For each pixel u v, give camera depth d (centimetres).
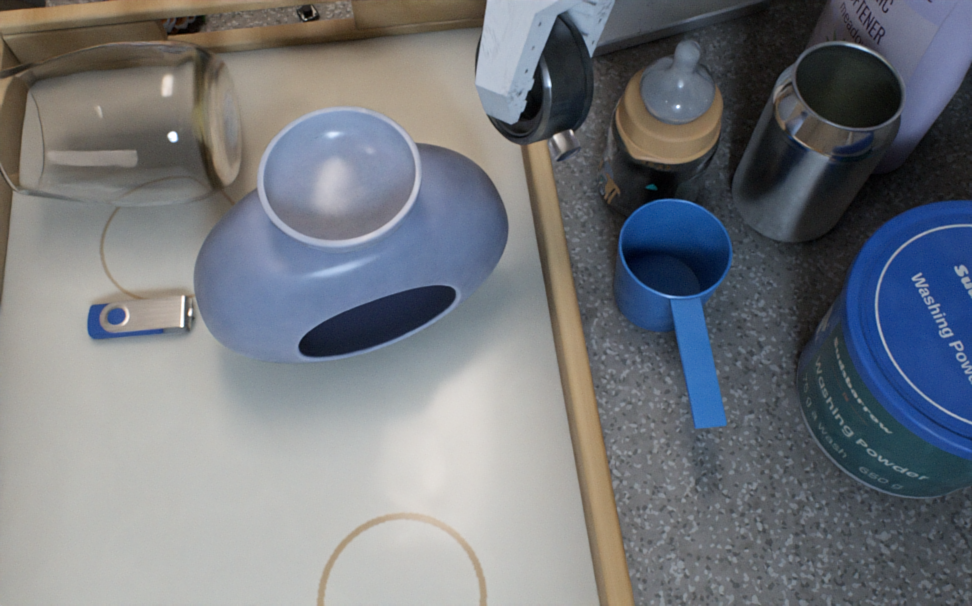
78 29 55.4
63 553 45.5
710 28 63.1
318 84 57.7
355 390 49.1
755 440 50.8
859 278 43.2
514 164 55.1
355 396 48.9
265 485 46.9
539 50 38.7
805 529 48.7
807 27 63.1
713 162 58.5
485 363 49.7
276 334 43.2
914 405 40.8
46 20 54.5
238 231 42.4
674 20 61.6
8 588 44.8
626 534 48.6
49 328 50.7
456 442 47.8
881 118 50.7
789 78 48.0
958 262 43.7
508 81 38.4
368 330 48.3
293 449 47.7
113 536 45.9
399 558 45.4
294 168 42.1
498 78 38.6
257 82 57.8
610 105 60.4
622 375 52.4
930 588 47.4
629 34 61.2
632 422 51.2
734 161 58.5
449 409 48.6
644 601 47.2
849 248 55.8
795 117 47.2
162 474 47.2
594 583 44.8
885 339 42.1
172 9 54.8
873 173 57.5
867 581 47.5
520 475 47.1
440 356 49.9
